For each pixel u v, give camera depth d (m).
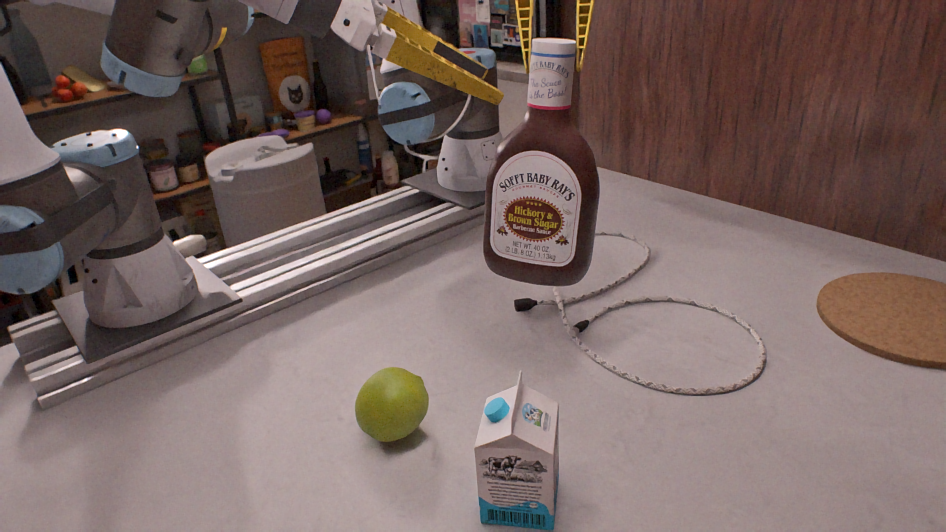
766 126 0.974
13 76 2.093
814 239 0.934
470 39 2.021
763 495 0.544
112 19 0.512
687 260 0.907
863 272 0.845
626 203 1.094
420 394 0.613
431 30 3.169
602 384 0.686
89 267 0.757
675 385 0.676
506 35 1.906
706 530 0.518
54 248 0.607
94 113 2.471
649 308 0.807
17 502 0.597
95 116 2.476
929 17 0.773
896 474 0.553
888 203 0.881
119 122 2.538
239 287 0.847
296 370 0.747
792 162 0.963
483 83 0.560
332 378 0.729
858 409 0.625
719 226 0.993
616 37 1.120
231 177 2.068
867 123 0.866
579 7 0.625
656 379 0.687
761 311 0.784
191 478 0.609
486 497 0.525
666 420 0.632
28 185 0.594
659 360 0.715
